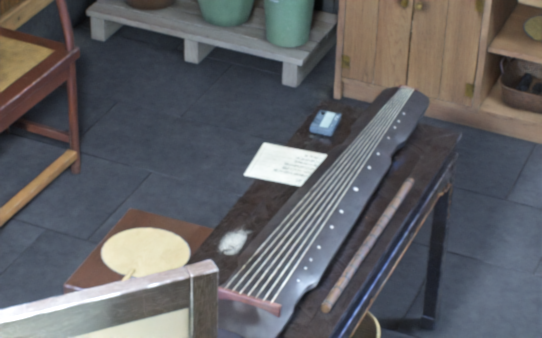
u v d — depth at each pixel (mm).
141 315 1795
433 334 4472
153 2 5921
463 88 5398
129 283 1780
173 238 4095
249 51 5720
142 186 5109
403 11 5343
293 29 5680
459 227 4952
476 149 5371
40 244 4807
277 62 5883
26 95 4689
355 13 5429
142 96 5630
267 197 3857
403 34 5390
